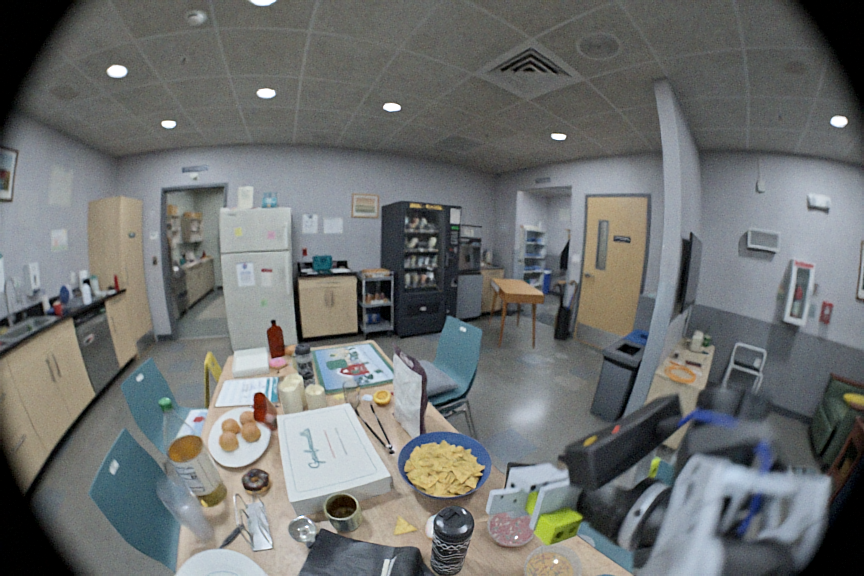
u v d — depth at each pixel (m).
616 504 0.126
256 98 1.704
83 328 0.970
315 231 3.521
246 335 2.592
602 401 1.847
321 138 3.017
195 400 1.643
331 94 1.910
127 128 1.236
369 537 0.432
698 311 2.095
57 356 0.588
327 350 1.423
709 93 0.946
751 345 1.492
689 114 1.327
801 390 0.845
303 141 3.050
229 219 2.294
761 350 1.358
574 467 0.131
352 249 3.850
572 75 1.427
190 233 4.422
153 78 0.841
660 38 0.731
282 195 3.180
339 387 1.069
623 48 0.956
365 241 3.928
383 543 0.420
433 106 2.263
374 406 0.976
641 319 2.345
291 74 1.474
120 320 1.610
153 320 2.412
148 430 0.657
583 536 0.577
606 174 2.997
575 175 3.432
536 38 1.112
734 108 0.916
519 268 6.106
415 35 1.196
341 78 1.664
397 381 0.831
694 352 1.638
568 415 1.951
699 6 0.368
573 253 3.637
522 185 4.365
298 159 3.179
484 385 2.500
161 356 2.143
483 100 2.073
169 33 0.556
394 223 3.501
